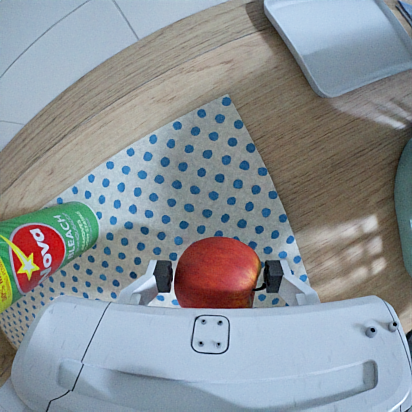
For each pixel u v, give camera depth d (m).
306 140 0.237
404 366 0.056
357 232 0.253
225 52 0.223
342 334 0.083
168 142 0.241
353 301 0.099
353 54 0.210
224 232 0.254
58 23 0.132
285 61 0.222
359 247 0.257
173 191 0.249
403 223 0.229
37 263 0.147
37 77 0.183
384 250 0.256
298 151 0.240
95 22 0.160
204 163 0.244
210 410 0.063
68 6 0.119
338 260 0.261
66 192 0.256
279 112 0.233
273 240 0.255
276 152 0.242
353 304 0.097
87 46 0.189
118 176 0.250
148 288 0.136
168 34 0.221
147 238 0.261
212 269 0.137
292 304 0.120
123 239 0.261
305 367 0.073
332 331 0.085
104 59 0.229
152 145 0.243
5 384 0.483
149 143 0.242
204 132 0.238
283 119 0.235
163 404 0.065
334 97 0.226
